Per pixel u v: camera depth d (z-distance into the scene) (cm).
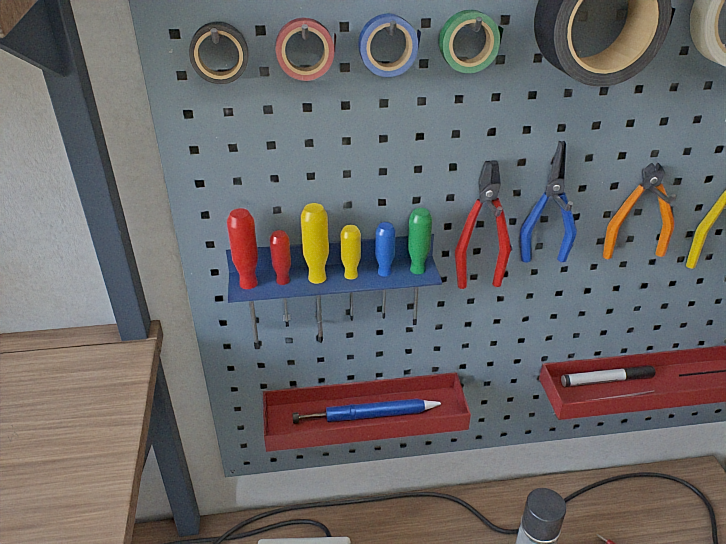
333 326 83.2
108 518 59.0
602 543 100.3
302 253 75.7
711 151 75.2
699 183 77.6
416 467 106.1
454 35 61.0
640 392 90.3
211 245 76.4
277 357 85.1
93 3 59.6
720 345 95.1
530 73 66.8
